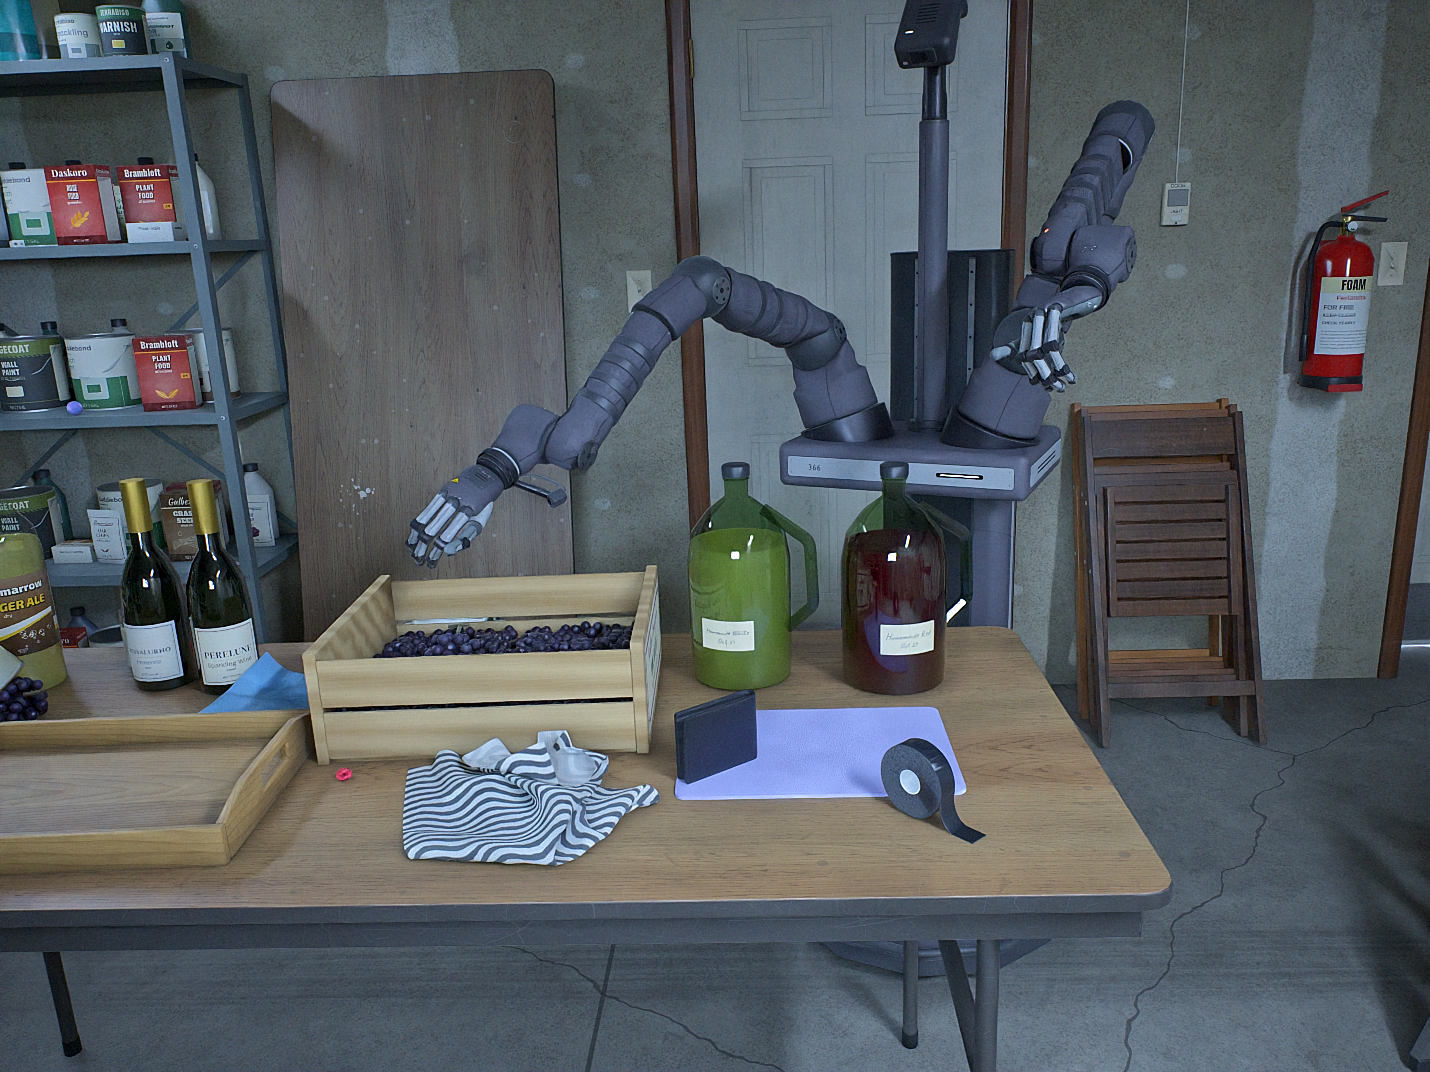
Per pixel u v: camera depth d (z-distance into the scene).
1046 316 1.417
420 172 2.966
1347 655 3.357
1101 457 3.056
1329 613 3.324
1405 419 3.165
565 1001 2.077
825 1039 1.954
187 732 1.468
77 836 1.175
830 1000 2.052
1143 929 2.222
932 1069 1.875
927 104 1.935
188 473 3.317
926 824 1.217
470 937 1.145
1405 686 3.300
